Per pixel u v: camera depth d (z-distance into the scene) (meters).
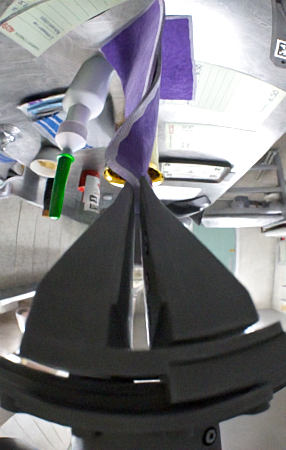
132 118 0.072
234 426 0.442
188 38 0.102
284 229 2.069
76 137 0.124
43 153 0.314
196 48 0.116
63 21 0.064
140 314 3.007
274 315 2.389
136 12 0.073
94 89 0.125
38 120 0.221
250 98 0.173
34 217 0.483
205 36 0.097
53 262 0.598
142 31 0.089
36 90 0.165
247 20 0.058
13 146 0.299
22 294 0.338
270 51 0.085
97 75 0.127
